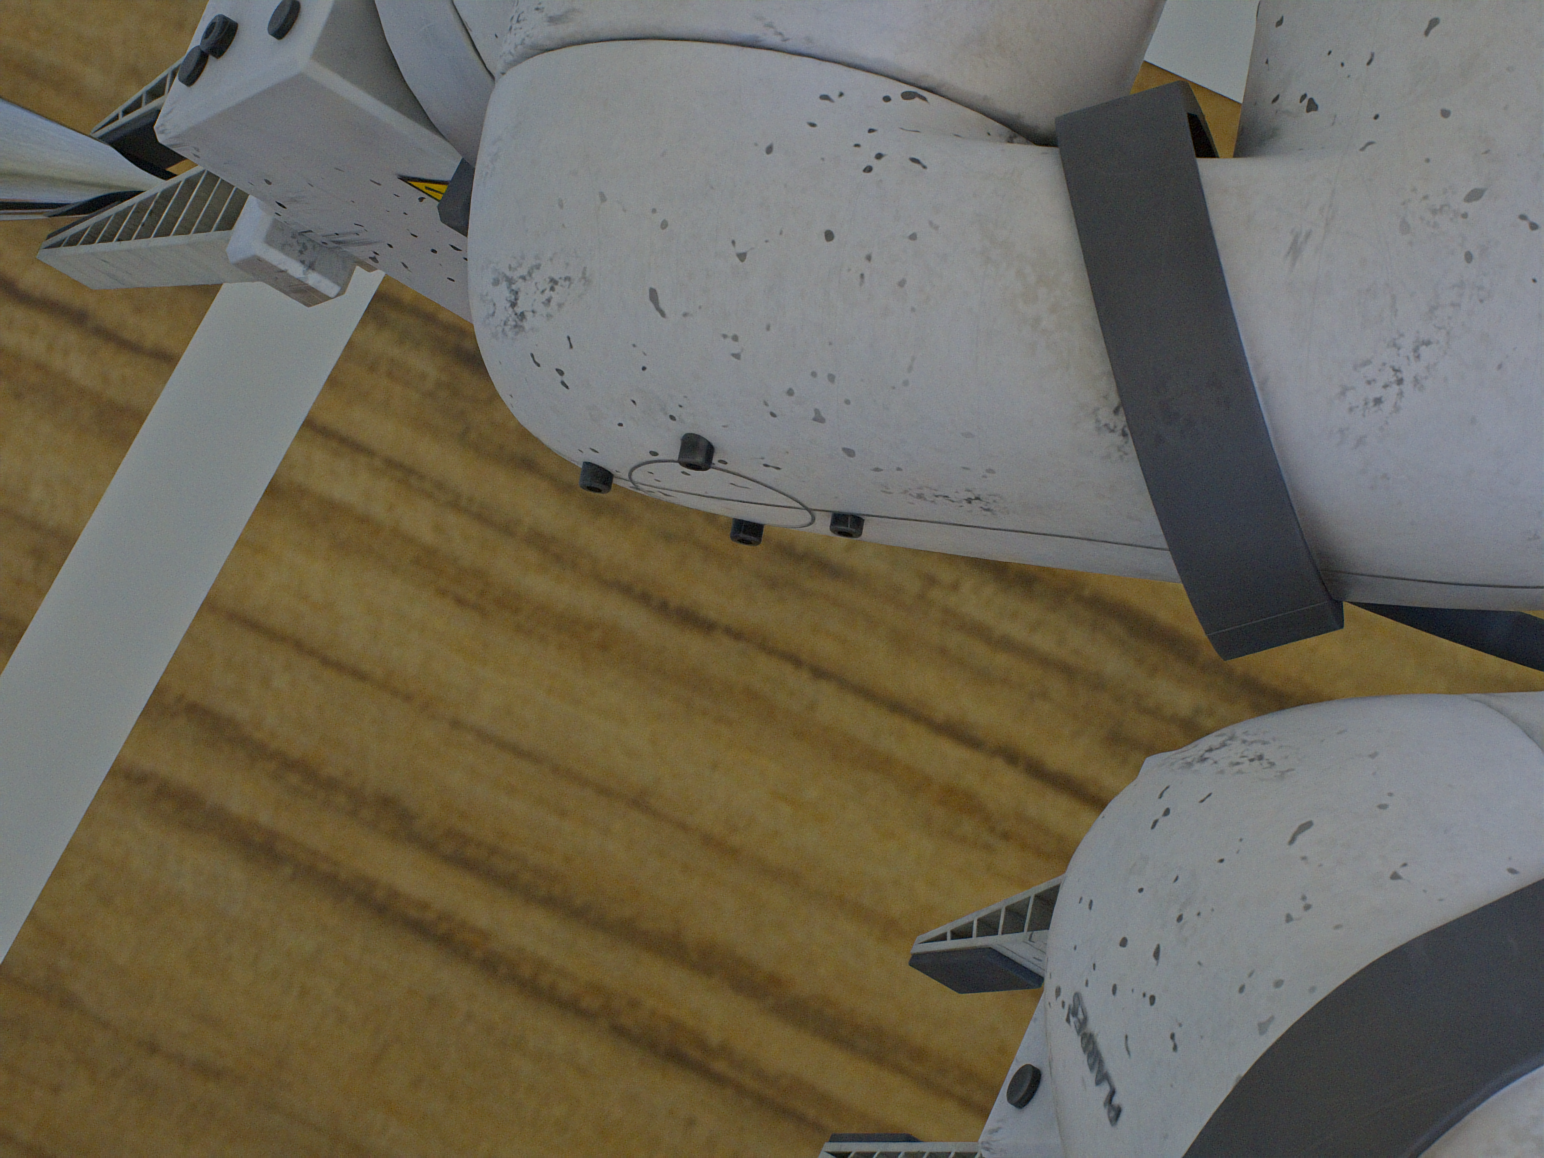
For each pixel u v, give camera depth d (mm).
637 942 948
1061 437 486
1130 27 521
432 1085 939
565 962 947
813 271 488
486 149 520
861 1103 936
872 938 947
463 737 963
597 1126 936
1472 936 426
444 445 984
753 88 496
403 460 983
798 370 492
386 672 968
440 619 971
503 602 972
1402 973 419
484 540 977
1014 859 952
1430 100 473
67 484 983
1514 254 466
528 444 984
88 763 962
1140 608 969
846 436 497
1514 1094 414
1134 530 501
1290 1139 414
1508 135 468
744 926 949
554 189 505
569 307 506
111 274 736
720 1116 936
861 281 486
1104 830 468
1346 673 964
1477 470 475
